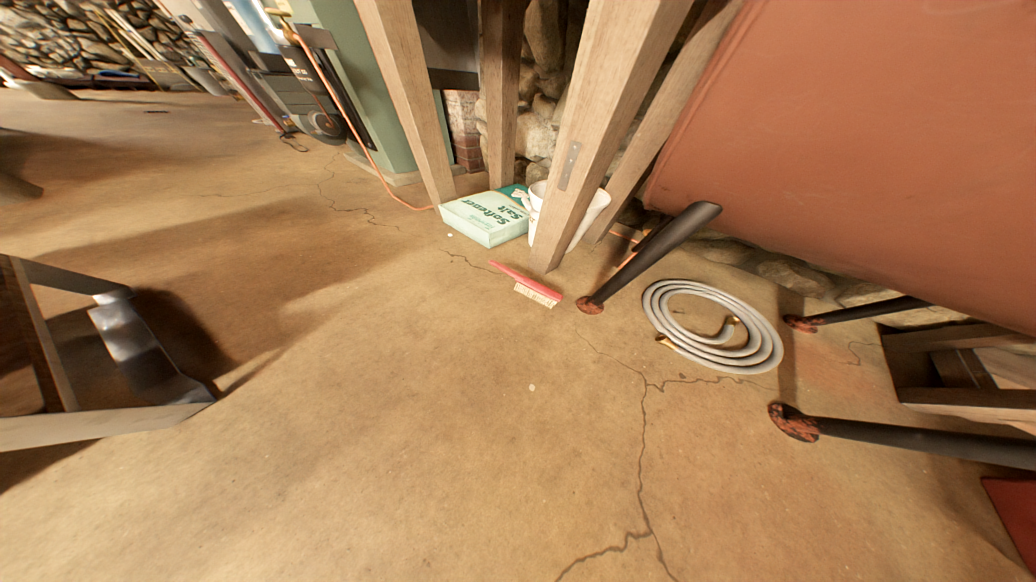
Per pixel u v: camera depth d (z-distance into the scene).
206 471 0.301
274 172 1.033
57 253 0.562
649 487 0.327
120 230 0.646
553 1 0.555
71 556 0.244
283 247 0.651
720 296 0.631
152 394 0.344
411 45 0.423
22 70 1.545
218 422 0.340
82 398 0.348
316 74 0.603
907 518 0.325
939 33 0.091
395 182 1.002
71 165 0.917
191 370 0.390
